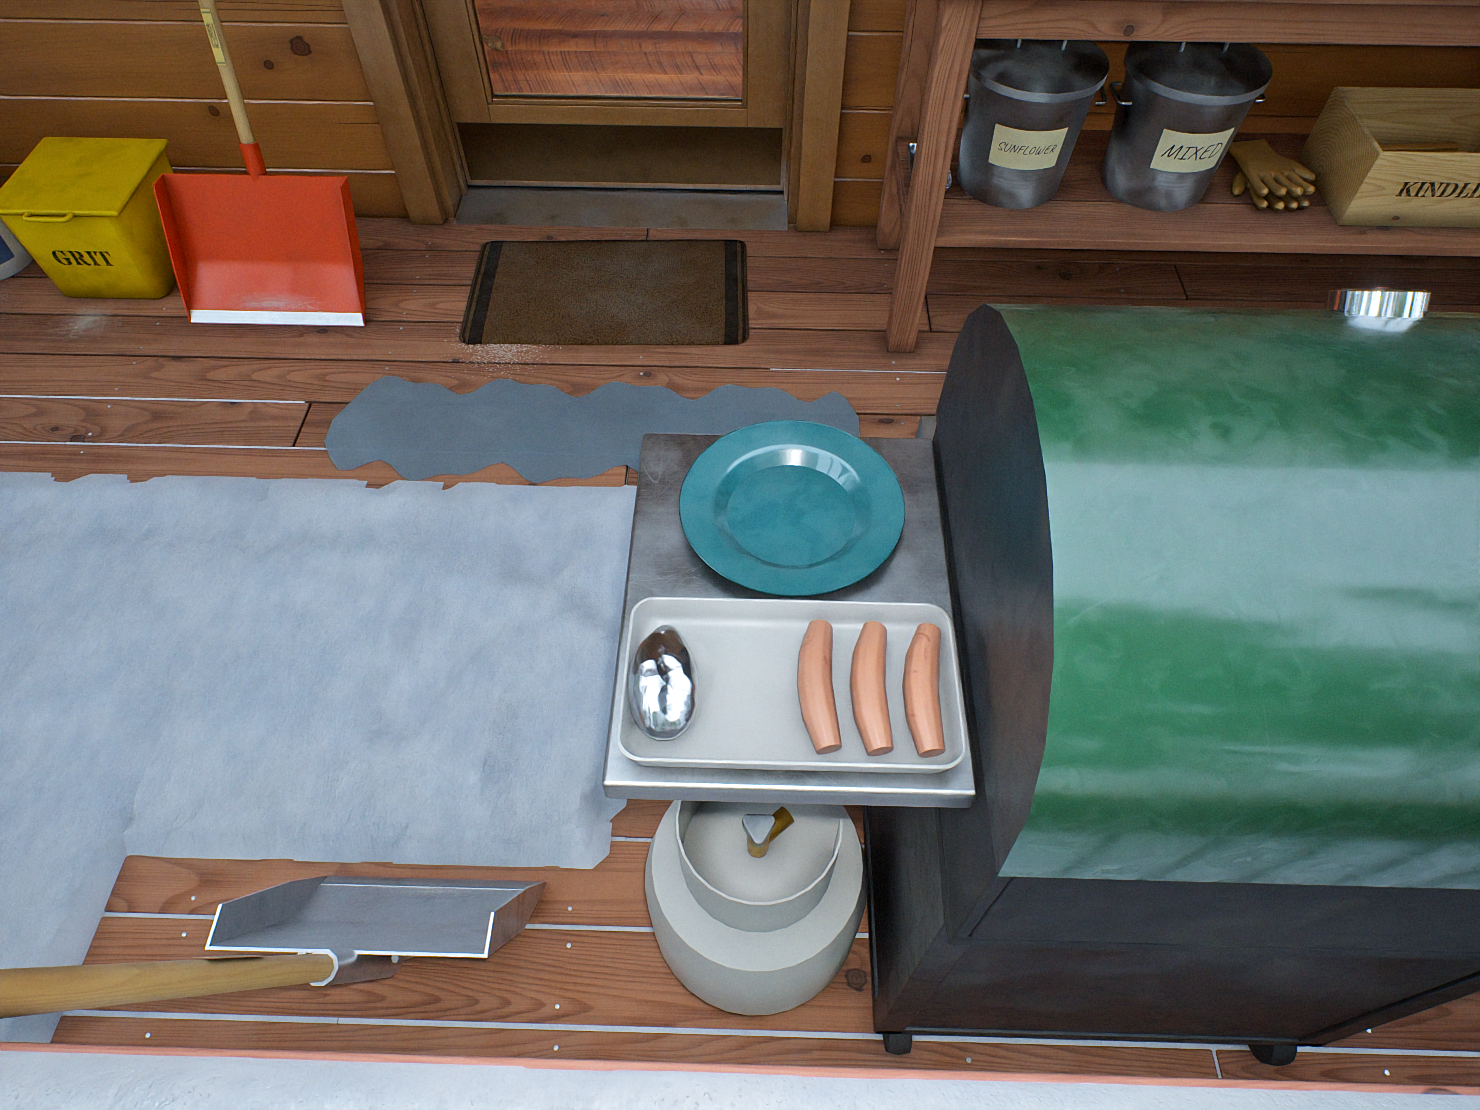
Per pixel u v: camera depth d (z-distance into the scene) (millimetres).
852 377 2250
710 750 751
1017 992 1118
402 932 1331
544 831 1574
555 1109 546
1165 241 2038
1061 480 594
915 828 1071
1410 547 578
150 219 2326
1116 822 618
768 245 2553
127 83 2341
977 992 1123
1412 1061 1394
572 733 1675
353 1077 563
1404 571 574
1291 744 580
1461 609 571
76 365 2268
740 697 779
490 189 2698
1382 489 591
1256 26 1681
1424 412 621
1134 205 2111
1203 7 1657
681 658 759
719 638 812
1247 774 592
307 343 2316
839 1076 576
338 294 2338
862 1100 556
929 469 932
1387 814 607
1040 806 610
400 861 1560
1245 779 594
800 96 2321
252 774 1611
